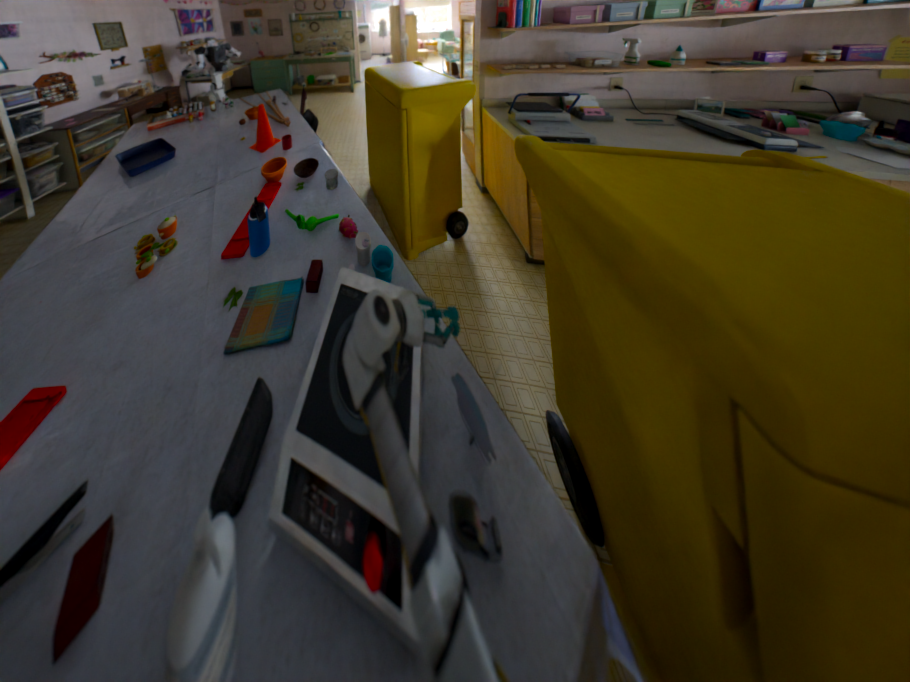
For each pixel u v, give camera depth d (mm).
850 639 522
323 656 596
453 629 444
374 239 1247
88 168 3439
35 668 634
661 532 777
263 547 676
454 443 760
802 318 551
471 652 432
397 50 6747
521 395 1345
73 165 3015
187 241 1357
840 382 492
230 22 5848
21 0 2976
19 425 896
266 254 1232
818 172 928
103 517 742
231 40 5943
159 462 789
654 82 2157
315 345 846
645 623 923
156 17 4323
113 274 1266
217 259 1244
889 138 1756
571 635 605
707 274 605
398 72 2150
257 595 641
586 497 1052
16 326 1150
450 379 851
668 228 700
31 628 663
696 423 616
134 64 3952
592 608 644
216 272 1190
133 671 612
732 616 652
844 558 505
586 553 662
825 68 1847
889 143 1748
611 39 2116
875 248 694
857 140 1797
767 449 520
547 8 2099
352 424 718
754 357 510
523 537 670
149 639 629
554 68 1991
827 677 537
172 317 1066
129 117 3501
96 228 1535
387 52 9212
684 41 2093
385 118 1944
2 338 1122
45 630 658
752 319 541
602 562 1065
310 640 606
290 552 668
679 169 914
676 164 938
